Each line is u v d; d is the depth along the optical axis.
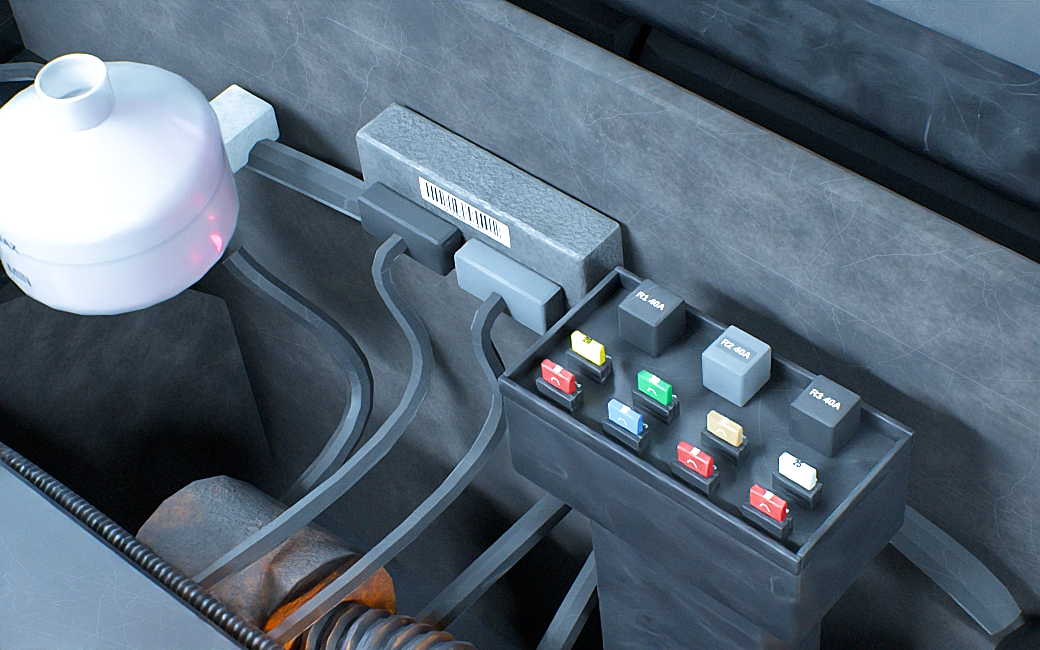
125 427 1.626
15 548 1.110
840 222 1.026
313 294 1.523
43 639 1.069
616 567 1.150
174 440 1.685
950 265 0.988
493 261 1.188
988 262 0.974
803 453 1.019
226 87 1.401
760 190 1.055
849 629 1.289
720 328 1.063
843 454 1.016
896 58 1.194
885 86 1.217
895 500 1.034
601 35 1.381
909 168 1.272
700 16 1.295
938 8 1.030
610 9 1.389
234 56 1.363
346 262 1.449
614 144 1.120
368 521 1.747
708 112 1.061
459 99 1.201
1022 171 1.182
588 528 1.456
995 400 1.032
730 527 0.985
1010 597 1.097
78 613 1.077
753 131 1.048
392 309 1.234
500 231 1.180
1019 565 1.113
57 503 1.132
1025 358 0.994
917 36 1.004
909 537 1.106
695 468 1.000
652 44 1.373
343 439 1.372
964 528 1.126
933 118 1.206
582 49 1.102
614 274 1.094
